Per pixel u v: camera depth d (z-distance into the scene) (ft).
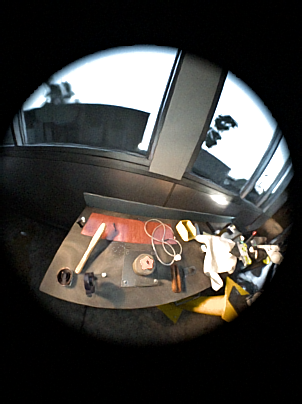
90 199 1.606
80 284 0.604
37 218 2.619
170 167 1.762
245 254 0.770
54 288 0.428
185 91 0.831
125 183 1.981
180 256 1.295
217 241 1.292
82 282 0.632
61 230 3.064
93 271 0.794
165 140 1.420
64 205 2.301
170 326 1.168
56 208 2.375
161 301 0.656
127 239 1.373
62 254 0.787
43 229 2.687
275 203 3.767
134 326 1.130
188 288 0.815
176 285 0.855
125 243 1.303
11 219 1.898
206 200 2.478
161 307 1.749
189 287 0.828
